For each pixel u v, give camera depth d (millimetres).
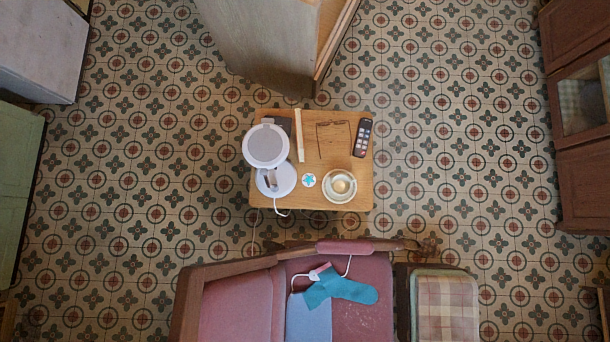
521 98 1856
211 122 1812
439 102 1847
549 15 1756
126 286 1631
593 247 1688
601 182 1404
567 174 1591
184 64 1883
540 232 1701
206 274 719
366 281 1229
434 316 1281
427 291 1292
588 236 1699
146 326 1594
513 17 1963
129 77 1864
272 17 1130
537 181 1757
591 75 1706
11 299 1583
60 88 1641
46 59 1548
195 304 682
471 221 1710
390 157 1778
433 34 1935
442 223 1707
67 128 1798
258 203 1105
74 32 1724
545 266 1666
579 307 1627
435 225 1705
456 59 1903
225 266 780
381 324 1200
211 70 1877
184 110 1825
